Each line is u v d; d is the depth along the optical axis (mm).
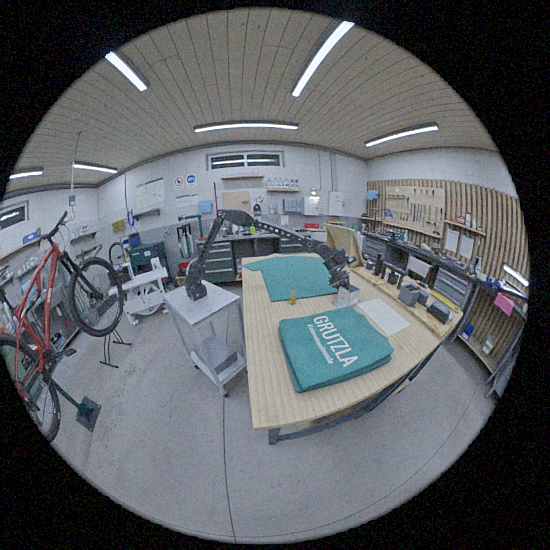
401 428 416
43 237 305
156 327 1725
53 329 834
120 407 637
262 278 959
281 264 1164
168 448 477
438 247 1290
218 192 2548
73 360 798
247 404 923
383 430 484
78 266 639
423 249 1453
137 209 2385
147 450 393
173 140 1641
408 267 1514
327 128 1551
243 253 3069
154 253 2334
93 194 1838
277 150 2349
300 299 720
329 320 514
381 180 2221
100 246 2174
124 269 1582
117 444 301
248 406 906
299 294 753
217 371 960
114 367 1008
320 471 361
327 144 2157
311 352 401
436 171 925
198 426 711
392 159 1737
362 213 2872
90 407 445
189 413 800
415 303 527
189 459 442
